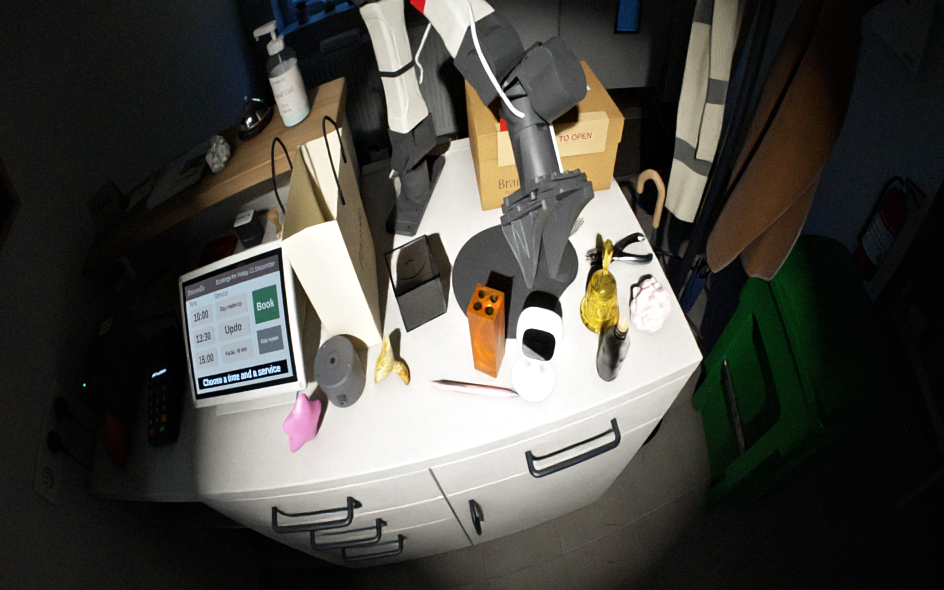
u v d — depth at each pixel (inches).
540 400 20.38
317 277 17.80
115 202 20.88
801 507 42.82
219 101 50.47
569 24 81.74
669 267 71.17
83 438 16.66
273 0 60.07
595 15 81.03
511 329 22.61
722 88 26.17
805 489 44.25
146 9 26.99
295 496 19.49
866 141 38.69
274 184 15.63
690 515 46.71
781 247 25.17
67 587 8.97
